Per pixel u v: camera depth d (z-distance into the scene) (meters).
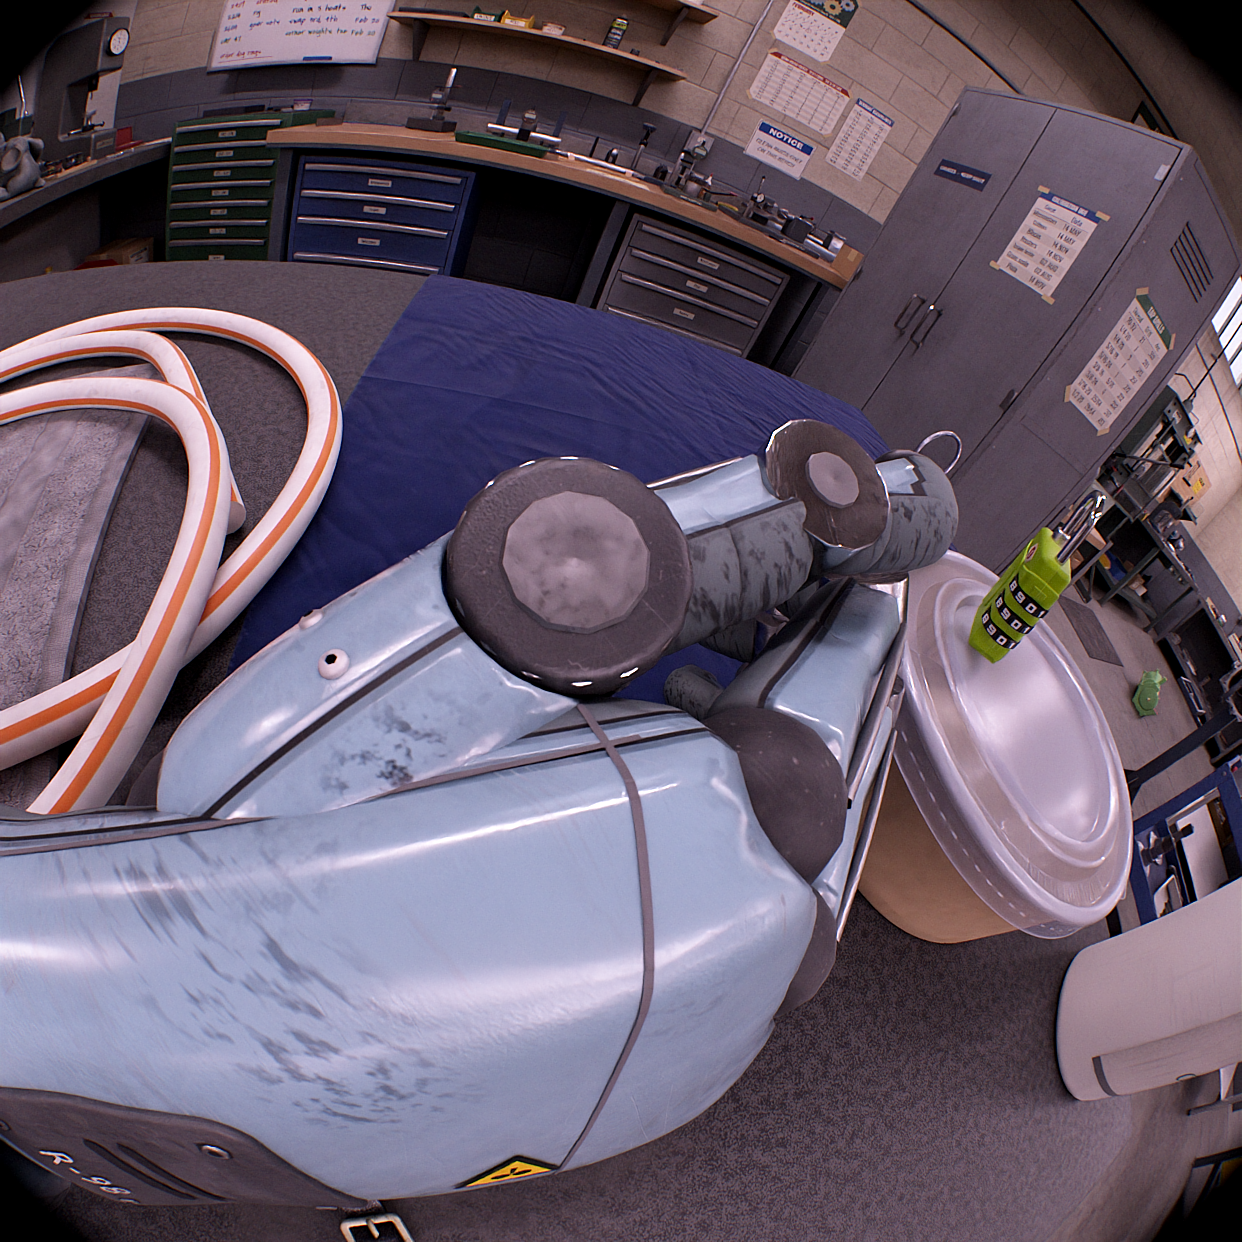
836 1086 0.108
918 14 0.970
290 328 0.231
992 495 1.134
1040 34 0.809
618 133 1.637
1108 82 0.857
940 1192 0.085
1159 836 0.998
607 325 0.354
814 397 0.420
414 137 1.081
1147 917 0.751
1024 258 0.832
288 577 0.147
